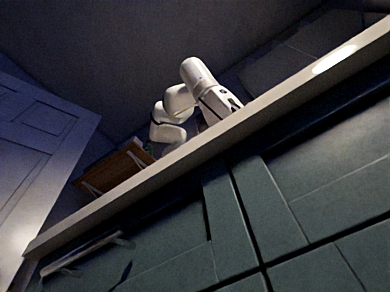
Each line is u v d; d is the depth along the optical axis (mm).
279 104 256
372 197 154
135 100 1874
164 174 297
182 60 1731
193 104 626
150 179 299
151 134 892
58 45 1534
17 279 938
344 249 143
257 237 181
